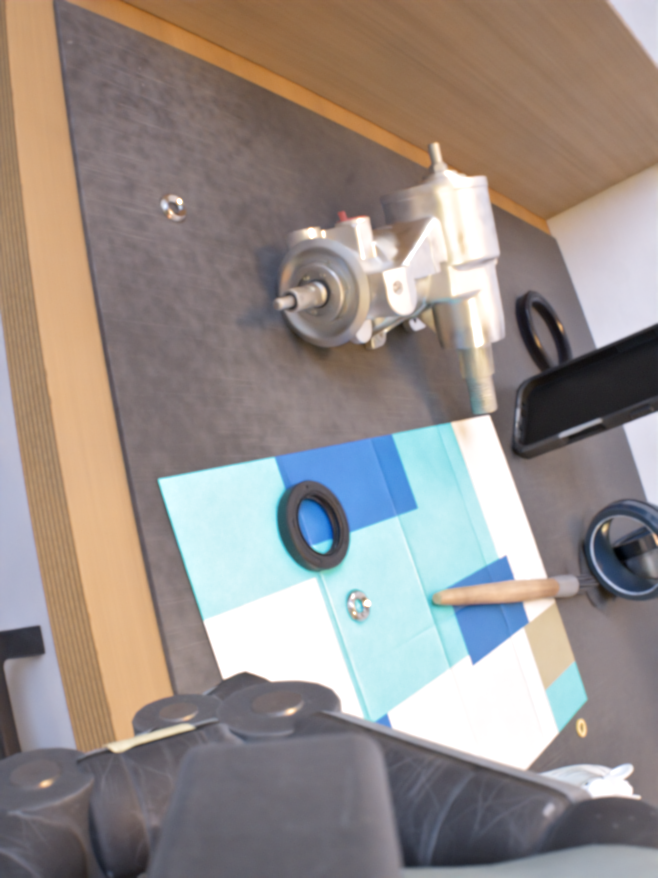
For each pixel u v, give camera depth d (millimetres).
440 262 418
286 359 391
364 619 360
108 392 306
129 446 299
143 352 321
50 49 346
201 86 421
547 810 72
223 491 326
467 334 434
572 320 755
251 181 424
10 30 330
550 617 504
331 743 51
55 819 84
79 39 358
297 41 470
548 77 566
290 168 459
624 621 601
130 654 271
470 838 73
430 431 469
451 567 434
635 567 576
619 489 692
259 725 100
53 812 84
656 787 550
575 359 562
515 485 532
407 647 380
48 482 283
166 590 288
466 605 433
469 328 433
